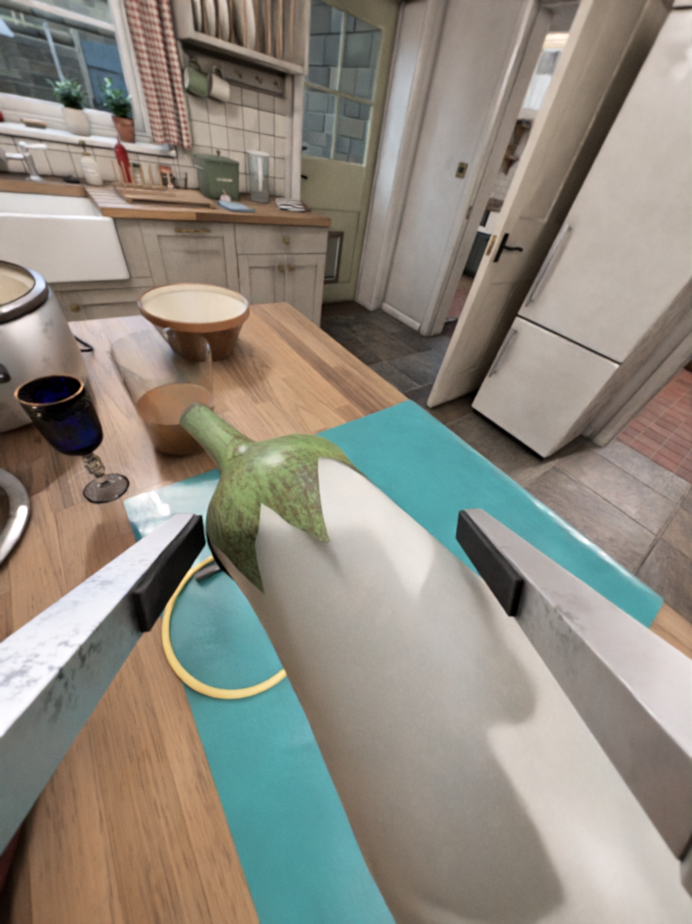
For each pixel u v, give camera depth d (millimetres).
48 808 233
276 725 284
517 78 2077
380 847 66
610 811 58
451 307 4012
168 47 1576
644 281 1412
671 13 1139
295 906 220
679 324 1830
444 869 58
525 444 2131
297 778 263
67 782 243
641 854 56
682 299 1474
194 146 1893
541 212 1688
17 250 1326
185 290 699
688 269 1301
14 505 378
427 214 2810
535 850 55
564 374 1780
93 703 53
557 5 1834
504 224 1564
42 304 441
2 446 446
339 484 88
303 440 93
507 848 56
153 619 67
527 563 73
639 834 57
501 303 2011
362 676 69
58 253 1401
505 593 73
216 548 87
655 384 1979
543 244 1871
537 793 58
